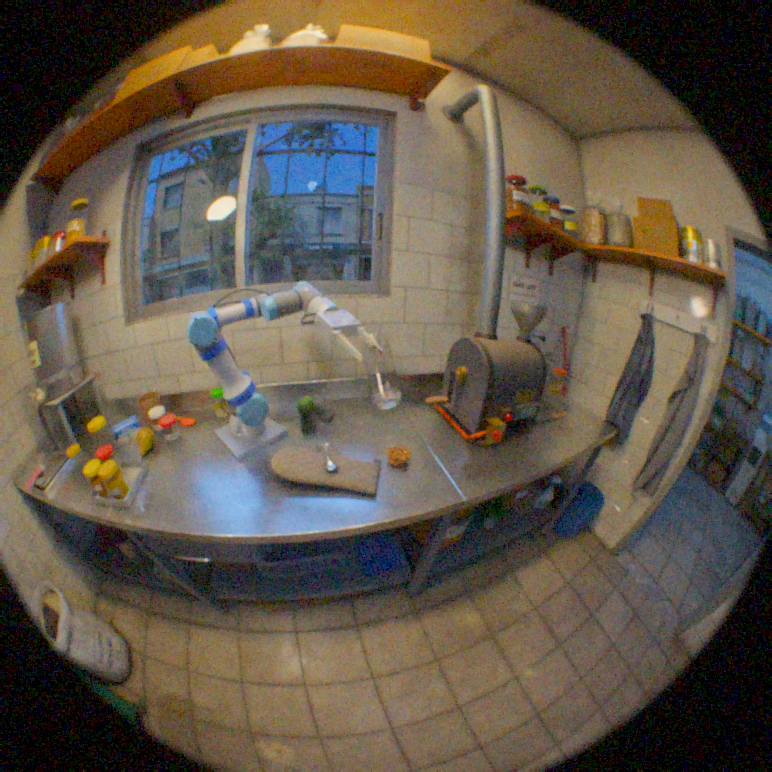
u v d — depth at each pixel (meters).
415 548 1.035
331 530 0.461
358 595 0.928
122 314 0.604
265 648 0.577
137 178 0.385
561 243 0.870
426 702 0.376
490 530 1.101
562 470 1.462
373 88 0.460
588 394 1.253
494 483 0.591
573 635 0.489
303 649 0.618
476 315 1.056
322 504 0.526
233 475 0.573
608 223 0.711
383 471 0.644
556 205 0.733
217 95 0.290
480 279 0.984
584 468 0.946
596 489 1.094
